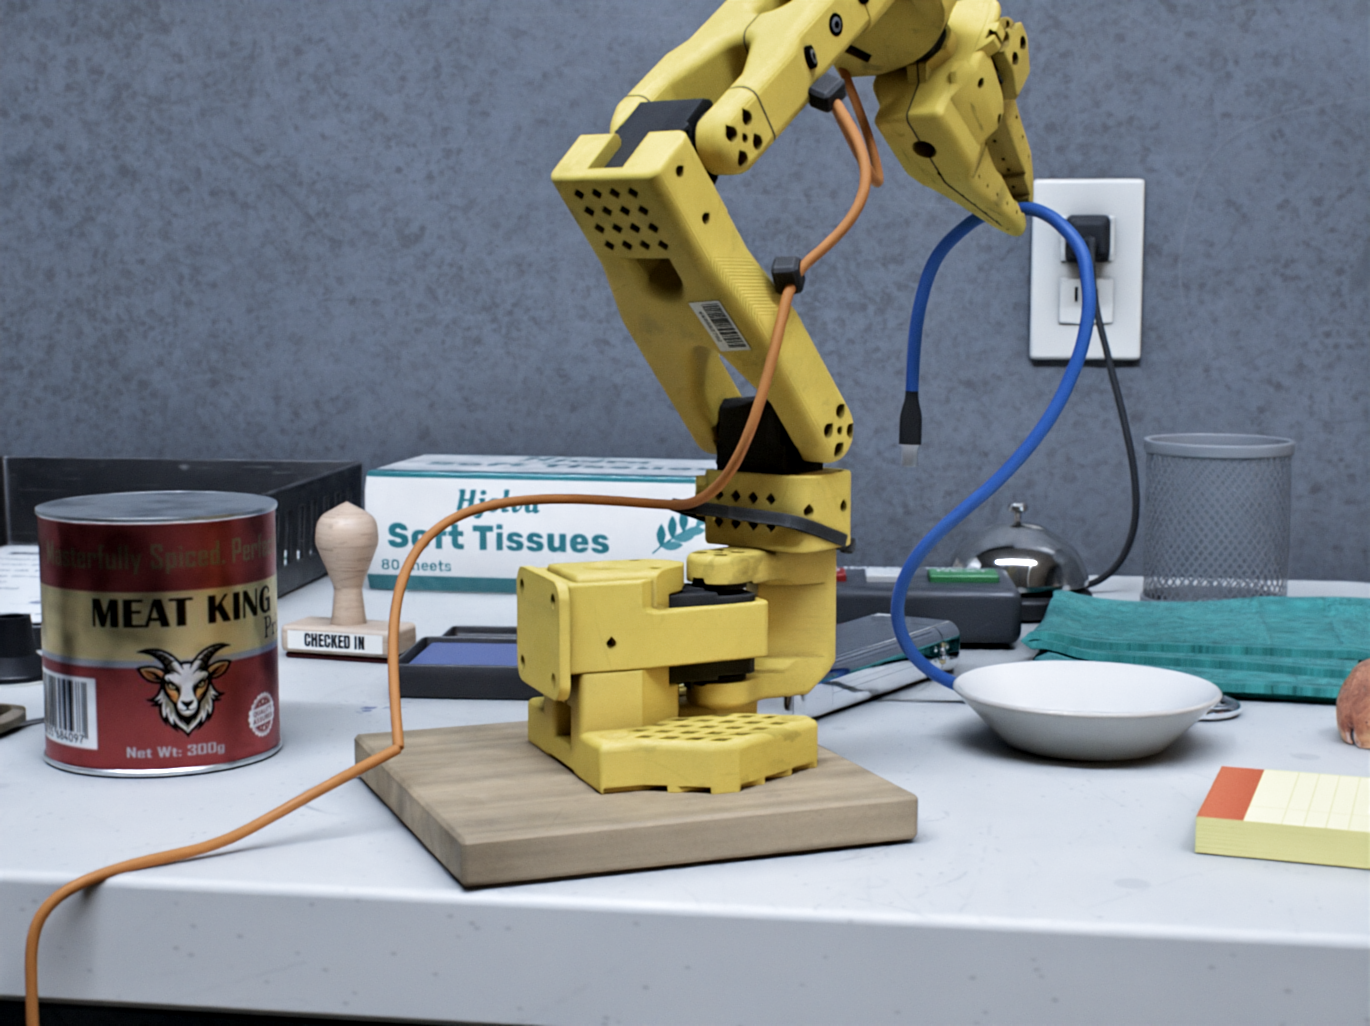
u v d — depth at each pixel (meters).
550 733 0.780
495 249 1.426
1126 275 1.358
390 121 1.427
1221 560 1.160
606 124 1.405
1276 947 0.639
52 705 0.838
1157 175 1.354
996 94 0.857
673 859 0.701
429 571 1.276
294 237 1.447
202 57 1.442
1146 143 1.353
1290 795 0.748
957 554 1.200
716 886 0.684
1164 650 1.020
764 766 0.746
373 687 0.997
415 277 1.437
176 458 1.424
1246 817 0.719
